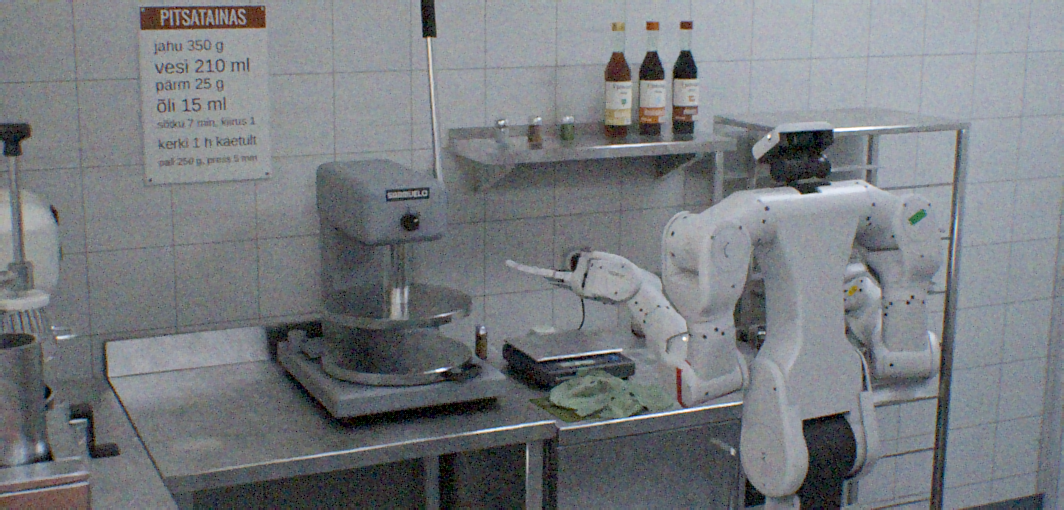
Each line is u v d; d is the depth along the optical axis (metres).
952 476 4.525
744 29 3.884
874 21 4.061
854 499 4.270
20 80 3.129
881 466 4.391
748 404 2.644
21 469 1.678
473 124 3.601
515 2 3.586
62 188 3.210
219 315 3.418
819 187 2.615
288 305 3.487
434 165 3.213
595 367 3.334
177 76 3.264
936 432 3.892
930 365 2.728
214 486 2.739
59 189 3.207
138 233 3.300
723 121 3.788
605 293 2.797
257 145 3.373
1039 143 4.411
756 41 3.908
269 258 3.444
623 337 3.757
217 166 3.342
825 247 2.593
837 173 4.108
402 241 3.072
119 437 2.907
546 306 3.790
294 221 3.452
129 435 2.919
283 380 3.296
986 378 4.506
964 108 4.260
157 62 3.239
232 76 3.317
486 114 3.611
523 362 3.398
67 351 3.283
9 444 1.687
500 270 3.712
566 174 3.740
